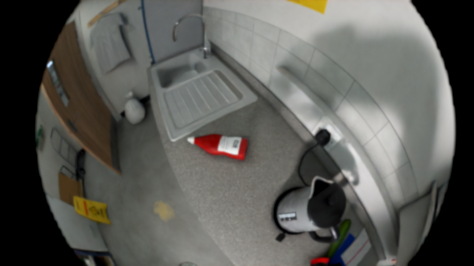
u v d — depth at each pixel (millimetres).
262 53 566
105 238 621
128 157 1369
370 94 265
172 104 667
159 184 1275
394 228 161
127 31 855
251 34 549
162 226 1037
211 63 849
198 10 741
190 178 490
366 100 281
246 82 766
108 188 1082
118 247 652
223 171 516
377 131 277
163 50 852
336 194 270
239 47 679
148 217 1053
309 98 427
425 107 84
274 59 528
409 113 152
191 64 999
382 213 242
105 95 1181
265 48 534
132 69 1310
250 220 428
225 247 367
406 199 157
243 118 641
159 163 1396
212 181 493
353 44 236
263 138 596
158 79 763
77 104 531
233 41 691
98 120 1002
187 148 550
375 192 281
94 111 921
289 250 363
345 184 455
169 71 927
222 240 381
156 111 635
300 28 351
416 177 129
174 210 1158
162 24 669
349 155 364
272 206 456
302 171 530
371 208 299
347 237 360
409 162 165
